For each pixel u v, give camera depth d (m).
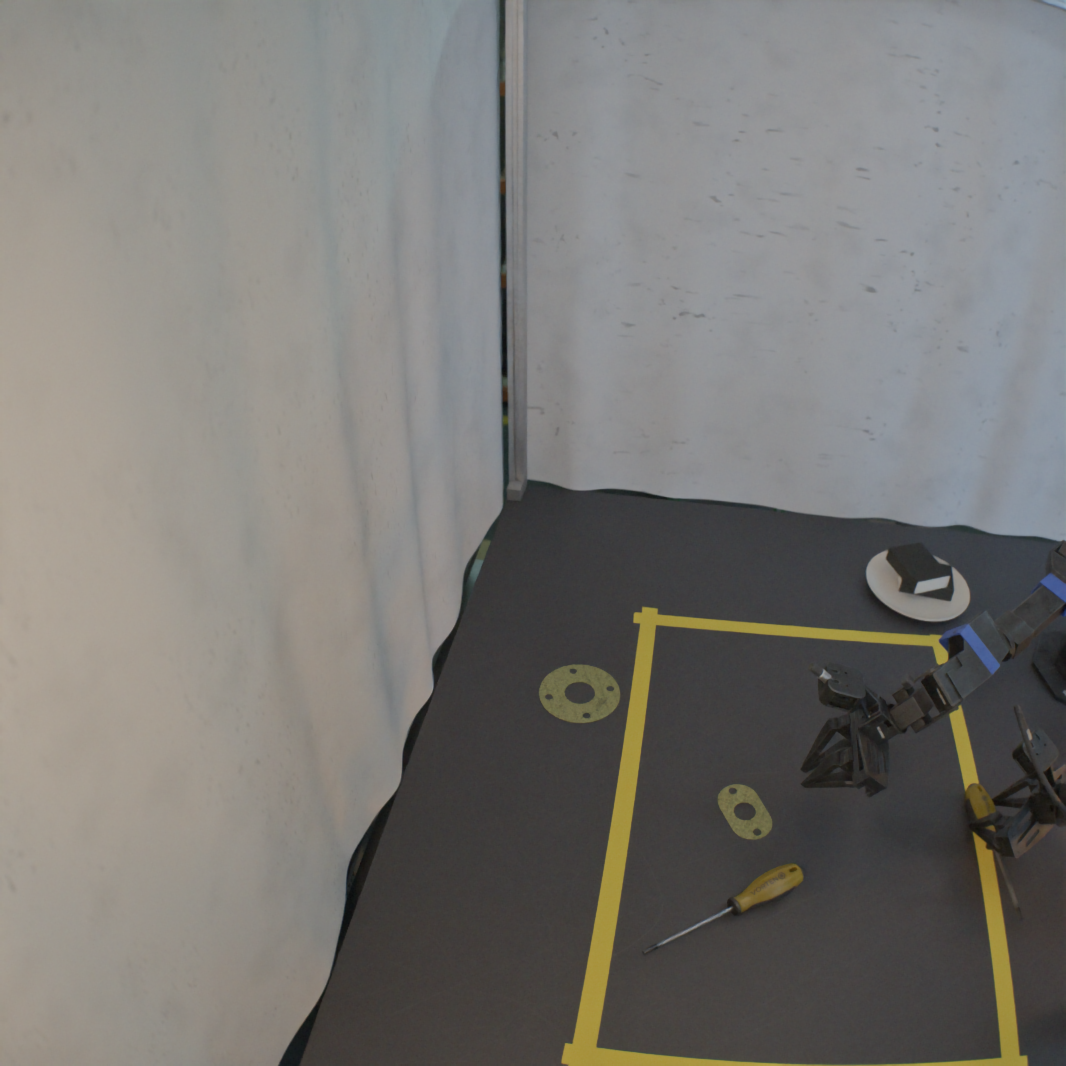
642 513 1.551
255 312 0.583
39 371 0.350
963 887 0.866
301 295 0.641
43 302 0.343
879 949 0.810
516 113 1.209
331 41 0.611
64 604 0.392
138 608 0.457
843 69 1.095
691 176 1.251
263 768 0.646
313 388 0.690
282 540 0.687
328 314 0.693
